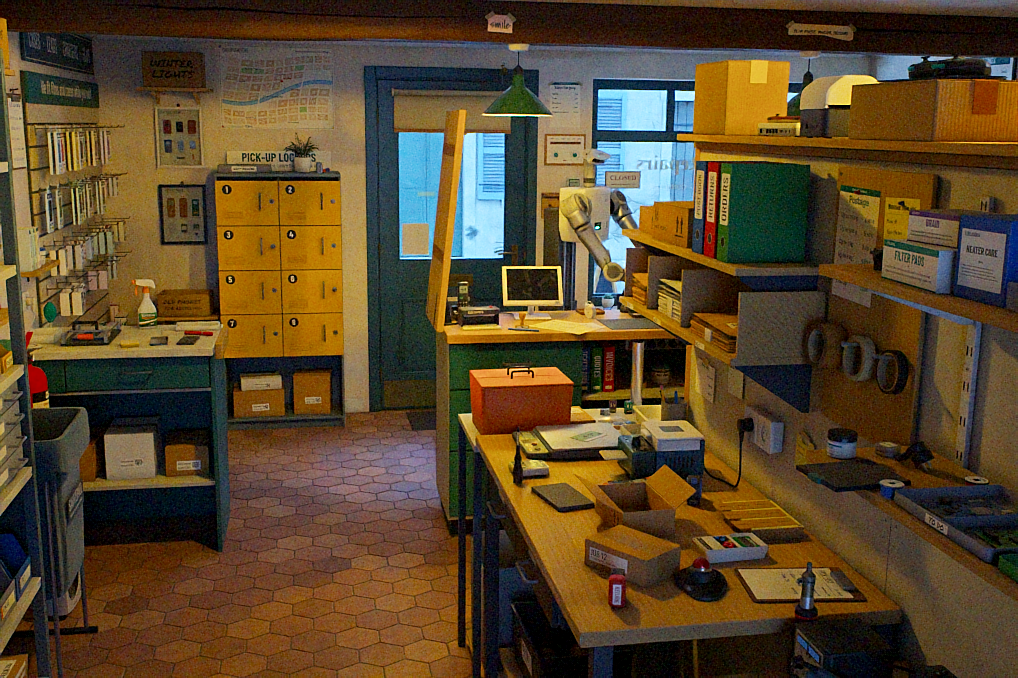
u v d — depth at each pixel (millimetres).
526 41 4622
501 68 6699
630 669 3086
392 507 5238
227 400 6534
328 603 4183
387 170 6700
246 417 6524
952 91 1912
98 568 4484
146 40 6299
